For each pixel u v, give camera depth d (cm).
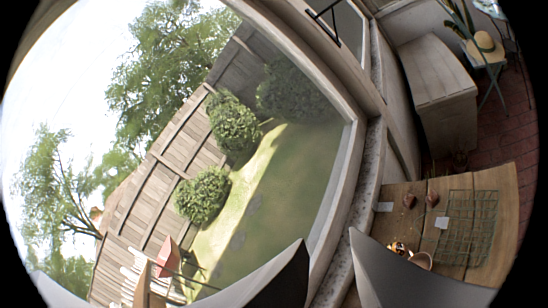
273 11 37.5
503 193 8.4
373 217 36.0
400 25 98.1
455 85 49.3
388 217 32.5
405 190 32.6
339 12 77.3
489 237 7.9
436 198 23.2
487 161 44.8
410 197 28.8
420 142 104.3
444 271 13.8
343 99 46.6
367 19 104.4
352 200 40.9
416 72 78.5
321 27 39.0
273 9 36.9
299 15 35.9
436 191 25.3
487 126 49.6
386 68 79.0
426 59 73.9
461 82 45.8
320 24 38.5
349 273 28.7
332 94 50.4
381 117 48.4
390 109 64.5
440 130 69.4
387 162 52.0
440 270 14.7
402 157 58.3
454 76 51.2
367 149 46.6
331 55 42.0
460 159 57.8
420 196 28.4
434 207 24.0
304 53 40.4
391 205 33.5
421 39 84.0
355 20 91.9
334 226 35.9
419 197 28.5
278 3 34.9
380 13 98.7
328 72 44.6
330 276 31.2
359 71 45.8
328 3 72.2
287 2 33.9
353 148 44.5
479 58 35.9
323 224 39.6
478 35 28.6
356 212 37.7
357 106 50.3
